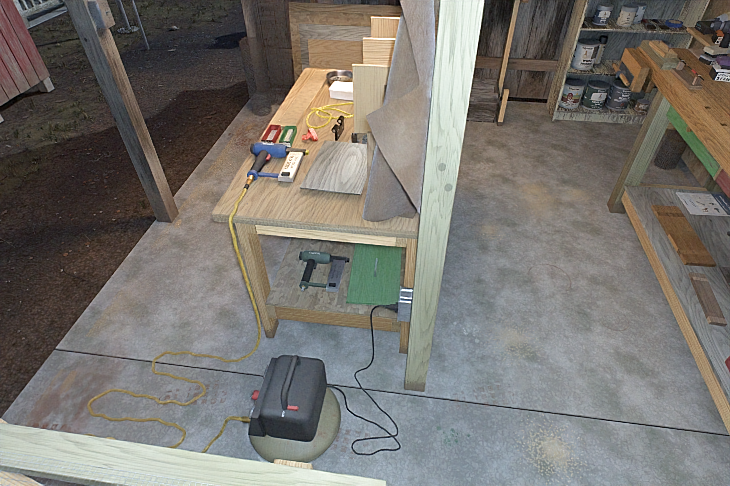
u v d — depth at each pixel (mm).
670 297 2121
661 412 1841
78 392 1924
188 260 2523
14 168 3254
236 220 1568
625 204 2674
